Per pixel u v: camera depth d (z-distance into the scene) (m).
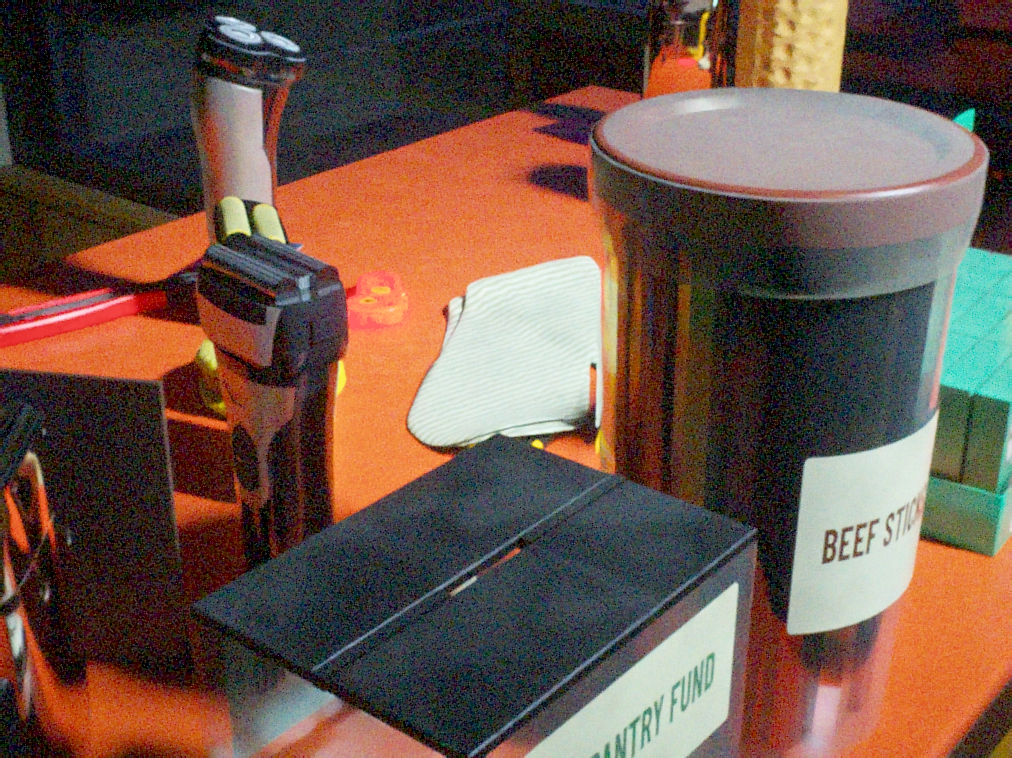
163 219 1.935
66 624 0.470
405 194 1.079
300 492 0.542
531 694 0.332
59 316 0.843
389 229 1.010
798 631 0.479
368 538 0.391
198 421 0.749
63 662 0.468
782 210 0.414
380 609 0.362
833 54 0.924
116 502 0.533
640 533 0.394
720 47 1.132
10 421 0.457
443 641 0.350
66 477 0.533
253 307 0.505
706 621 0.386
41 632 0.449
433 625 0.356
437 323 0.863
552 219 1.030
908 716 0.537
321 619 0.358
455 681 0.336
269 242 0.534
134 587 0.548
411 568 0.378
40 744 0.459
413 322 0.865
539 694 0.332
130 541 0.539
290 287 0.504
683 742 0.395
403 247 0.979
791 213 0.414
